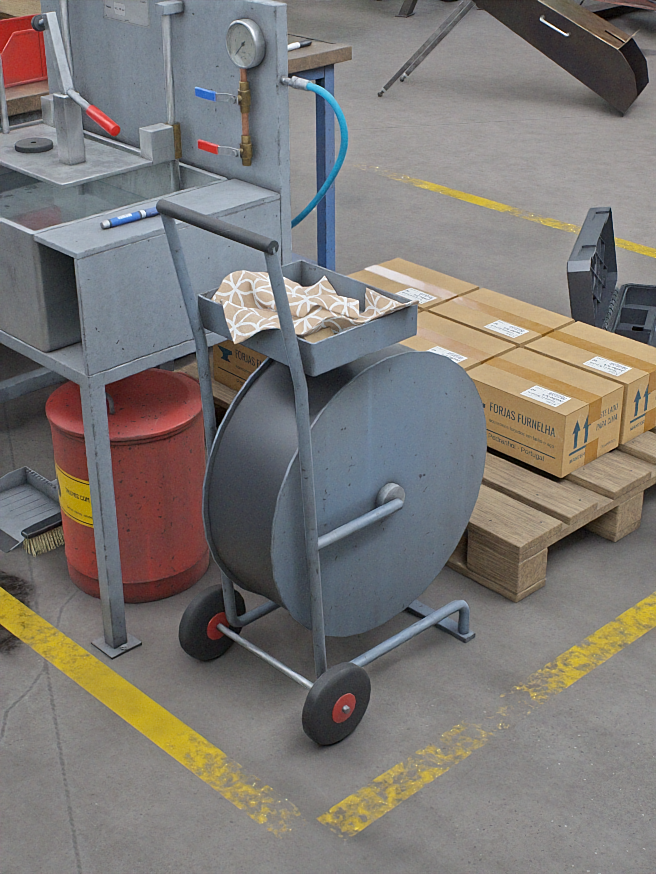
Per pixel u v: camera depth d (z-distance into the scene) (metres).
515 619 2.989
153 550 2.999
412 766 2.583
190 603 2.796
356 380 2.477
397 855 2.386
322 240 4.231
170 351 2.731
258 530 2.506
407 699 2.755
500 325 3.600
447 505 2.796
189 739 2.654
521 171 5.769
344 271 4.789
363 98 6.820
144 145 2.891
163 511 2.968
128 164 2.867
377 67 7.380
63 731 2.678
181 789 2.534
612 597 3.059
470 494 2.839
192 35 2.830
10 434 3.753
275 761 2.598
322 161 4.117
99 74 3.108
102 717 2.713
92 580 3.050
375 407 2.539
